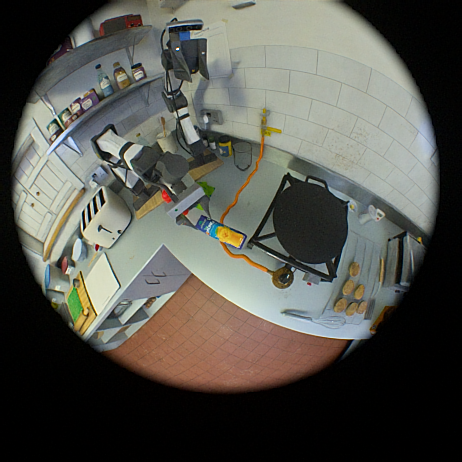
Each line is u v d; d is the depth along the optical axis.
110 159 0.326
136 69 0.381
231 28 0.246
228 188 0.609
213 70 0.458
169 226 0.511
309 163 0.525
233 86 0.486
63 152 0.278
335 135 0.358
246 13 0.166
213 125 0.772
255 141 0.670
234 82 0.466
